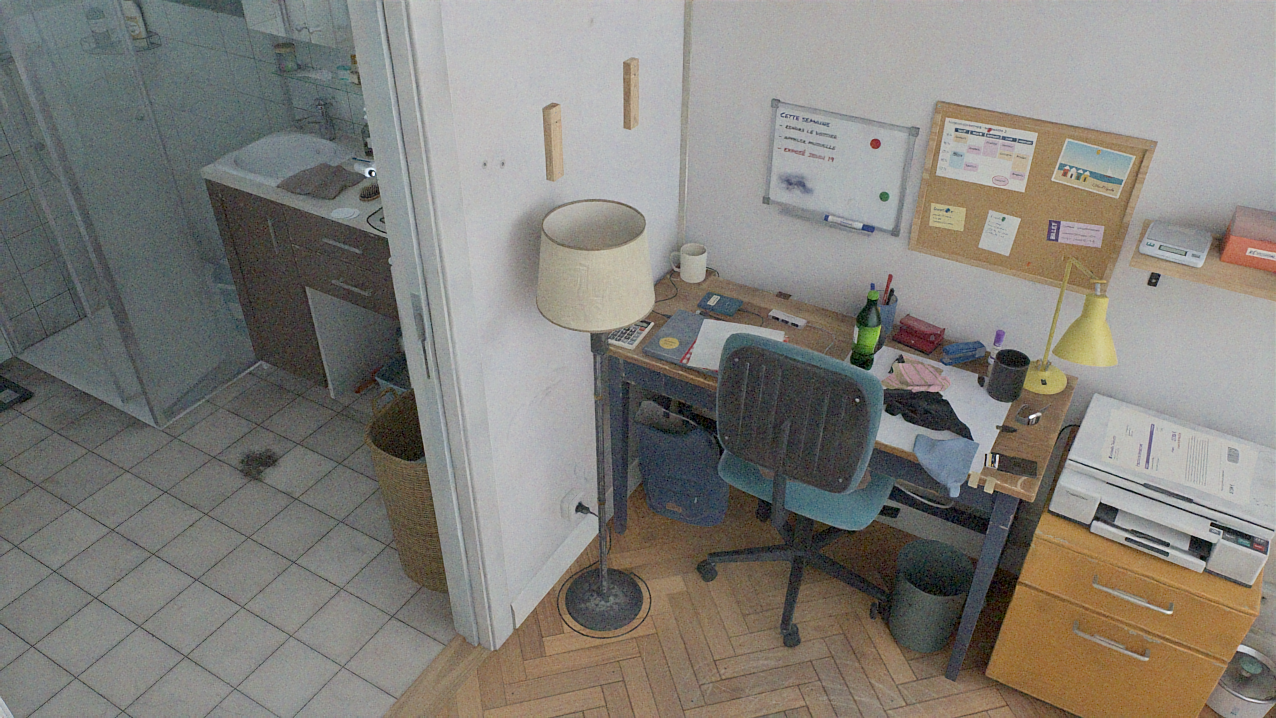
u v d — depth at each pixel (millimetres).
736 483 2529
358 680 2604
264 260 3336
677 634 2721
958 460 2198
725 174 2715
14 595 2852
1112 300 2324
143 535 3042
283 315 3455
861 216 2549
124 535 3043
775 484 2334
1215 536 2053
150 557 2968
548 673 2621
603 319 2076
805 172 2568
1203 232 2084
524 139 2069
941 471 2190
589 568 2921
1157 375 2361
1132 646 2231
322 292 3237
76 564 2947
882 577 2881
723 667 2632
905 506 2986
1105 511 2196
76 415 3528
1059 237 2298
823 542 2864
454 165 1867
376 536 3029
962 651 2509
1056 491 2211
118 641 2715
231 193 3216
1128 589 2156
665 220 2801
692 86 2625
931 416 2304
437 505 2422
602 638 2708
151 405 3396
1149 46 2007
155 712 2531
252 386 3658
